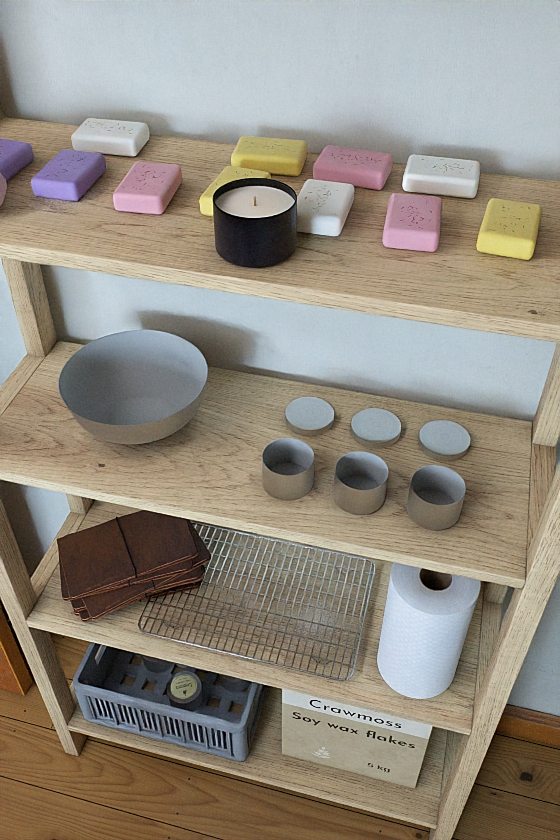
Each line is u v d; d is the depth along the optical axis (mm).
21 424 1123
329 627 1317
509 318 701
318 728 1434
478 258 772
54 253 783
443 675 1190
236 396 1166
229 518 998
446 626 1088
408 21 839
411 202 808
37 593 1366
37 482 1051
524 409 1142
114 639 1301
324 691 1235
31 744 1701
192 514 1010
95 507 1506
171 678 1596
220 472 1055
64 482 1042
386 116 912
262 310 1145
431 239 767
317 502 1017
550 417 1059
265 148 899
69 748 1664
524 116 873
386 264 765
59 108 1012
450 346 1102
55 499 1598
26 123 1002
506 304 716
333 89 907
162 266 762
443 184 852
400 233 770
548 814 1597
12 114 1036
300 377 1212
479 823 1585
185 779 1647
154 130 999
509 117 878
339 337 1141
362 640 1300
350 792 1493
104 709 1599
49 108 1016
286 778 1512
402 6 831
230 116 960
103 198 860
